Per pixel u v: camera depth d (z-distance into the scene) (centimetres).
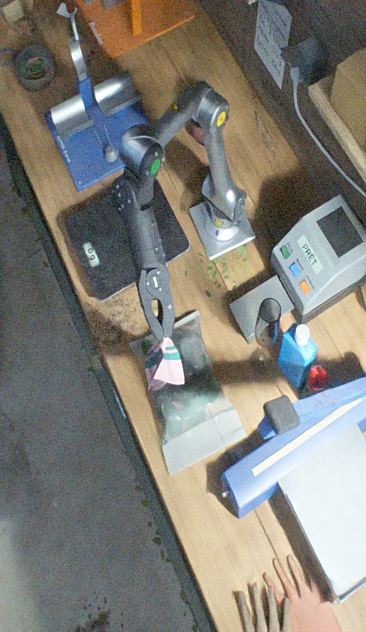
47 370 264.6
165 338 135.9
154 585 233.1
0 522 241.2
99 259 177.4
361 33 147.4
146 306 132.9
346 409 156.6
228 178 166.7
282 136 198.0
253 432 162.1
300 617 144.5
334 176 179.4
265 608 146.4
